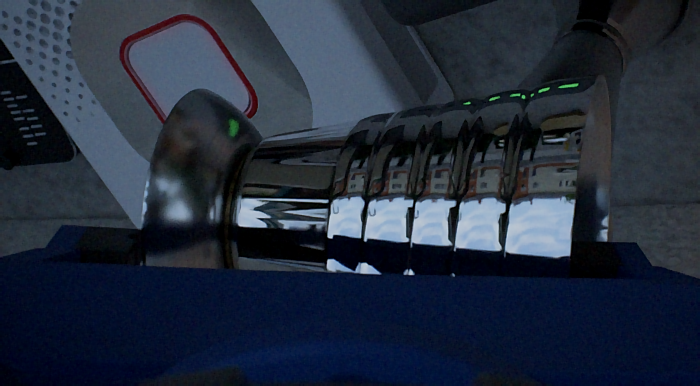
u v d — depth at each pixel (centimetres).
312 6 41.4
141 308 17.4
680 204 46.0
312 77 43.0
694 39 41.8
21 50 46.8
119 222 55.8
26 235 57.1
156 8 43.5
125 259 22.6
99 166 48.7
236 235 24.4
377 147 23.8
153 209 24.0
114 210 55.4
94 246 22.7
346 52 42.0
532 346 16.8
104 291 17.9
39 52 46.5
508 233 22.0
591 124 26.6
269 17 42.2
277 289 18.4
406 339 13.3
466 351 13.5
